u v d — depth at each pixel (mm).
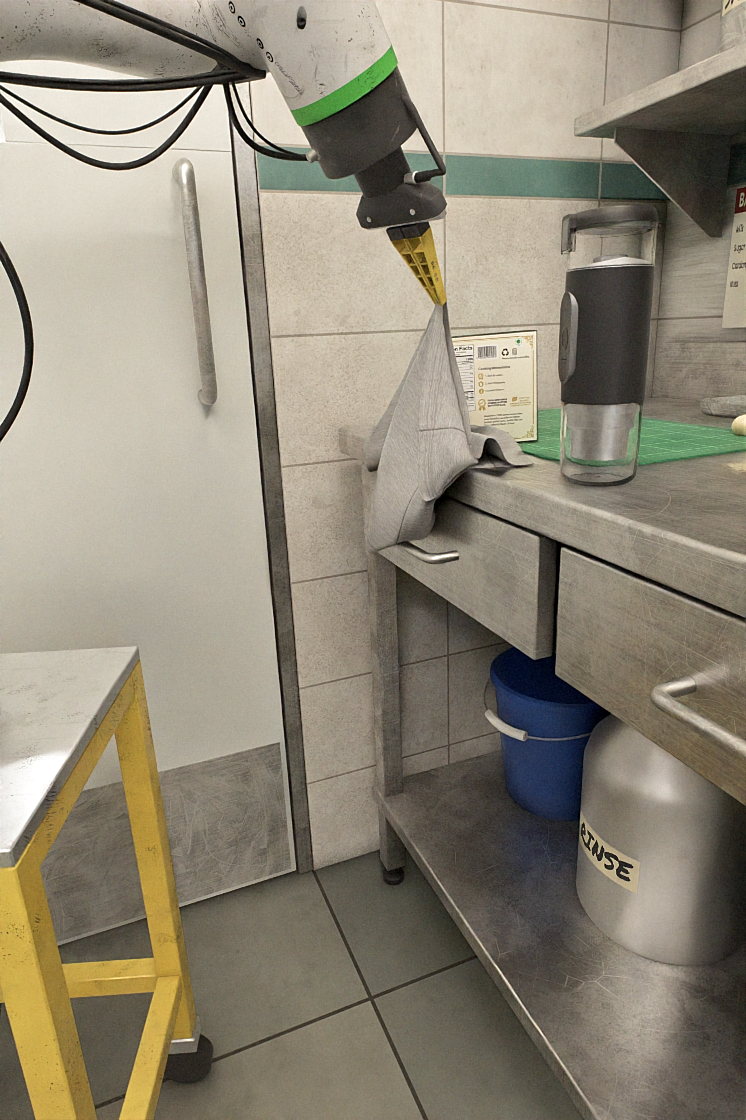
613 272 566
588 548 570
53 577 1048
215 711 1207
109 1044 1050
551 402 1283
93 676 741
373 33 579
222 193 992
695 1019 839
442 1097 958
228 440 1089
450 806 1231
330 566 1207
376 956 1178
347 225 1062
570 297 594
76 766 618
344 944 1204
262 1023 1072
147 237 972
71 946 1224
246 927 1247
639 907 903
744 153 1105
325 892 1317
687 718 448
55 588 1053
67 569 1052
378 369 1143
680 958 903
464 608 799
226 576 1148
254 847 1311
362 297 1101
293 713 1261
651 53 1170
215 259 1012
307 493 1155
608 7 1121
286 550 1171
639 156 1067
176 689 1169
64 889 1190
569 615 615
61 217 928
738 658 452
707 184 1125
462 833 1164
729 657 459
